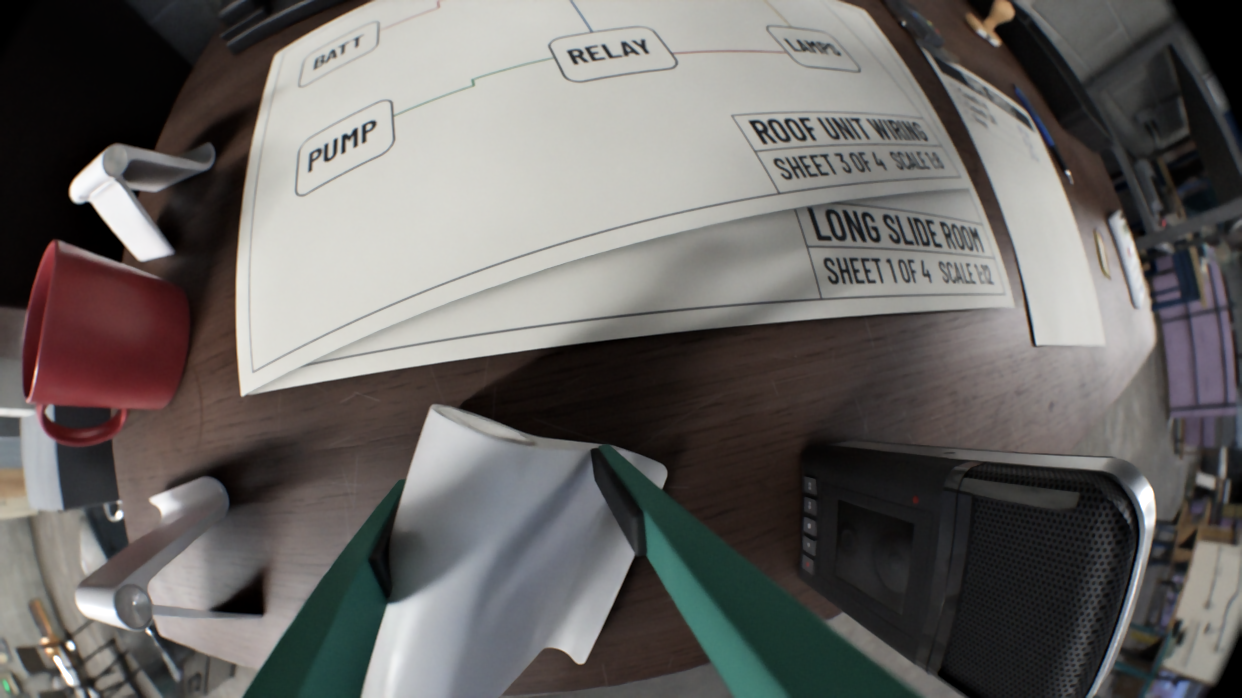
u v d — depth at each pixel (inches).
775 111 5.77
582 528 4.29
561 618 4.90
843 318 5.64
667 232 5.36
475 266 5.26
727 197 5.47
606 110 5.65
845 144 5.74
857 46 6.29
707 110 5.71
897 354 5.63
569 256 5.29
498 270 5.25
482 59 5.80
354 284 5.21
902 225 5.74
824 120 5.81
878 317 5.67
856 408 5.52
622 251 5.47
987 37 7.11
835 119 5.83
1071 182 6.57
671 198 5.44
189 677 19.04
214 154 5.52
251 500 5.09
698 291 5.43
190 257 5.43
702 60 5.90
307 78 5.77
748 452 5.42
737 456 5.41
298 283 5.20
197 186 5.59
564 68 5.78
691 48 5.94
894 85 6.15
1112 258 6.67
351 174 5.46
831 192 5.56
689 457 5.39
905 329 5.67
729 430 5.44
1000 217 6.11
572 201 5.41
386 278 5.22
